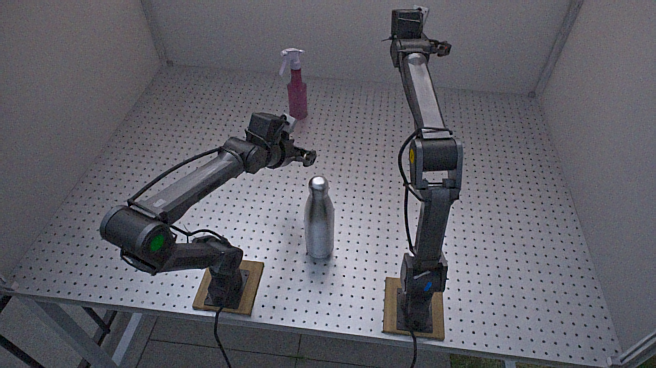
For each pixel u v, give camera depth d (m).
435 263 0.855
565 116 1.344
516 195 1.251
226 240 0.929
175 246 0.713
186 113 1.478
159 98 1.532
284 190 1.255
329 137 1.408
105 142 1.366
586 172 1.179
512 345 0.953
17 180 1.044
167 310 0.994
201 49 1.614
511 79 1.547
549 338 0.966
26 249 1.094
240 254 0.939
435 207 0.767
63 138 1.181
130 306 1.000
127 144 1.368
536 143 1.405
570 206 1.230
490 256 1.108
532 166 1.333
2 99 0.981
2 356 1.711
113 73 1.372
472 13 1.392
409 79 0.862
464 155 1.361
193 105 1.508
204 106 1.506
